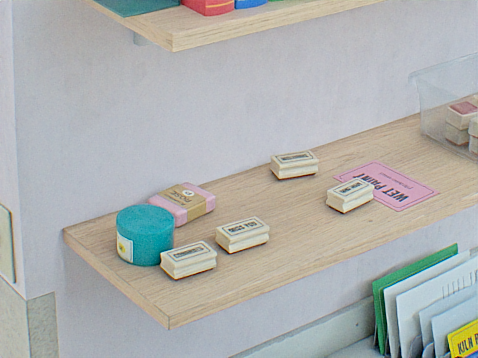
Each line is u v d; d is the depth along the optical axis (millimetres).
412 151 1828
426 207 1663
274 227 1583
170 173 1642
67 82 1477
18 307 1550
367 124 1894
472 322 1963
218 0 1300
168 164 1634
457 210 1694
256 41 1678
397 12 1862
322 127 1825
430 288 1990
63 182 1518
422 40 1924
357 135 1869
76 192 1538
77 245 1508
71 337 1604
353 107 1859
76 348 1617
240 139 1714
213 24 1279
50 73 1456
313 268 1515
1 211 1517
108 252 1487
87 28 1475
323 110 1814
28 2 1403
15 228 1506
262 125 1736
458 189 1720
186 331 1758
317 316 1961
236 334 1837
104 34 1495
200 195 1600
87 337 1625
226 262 1490
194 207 1575
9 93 1438
